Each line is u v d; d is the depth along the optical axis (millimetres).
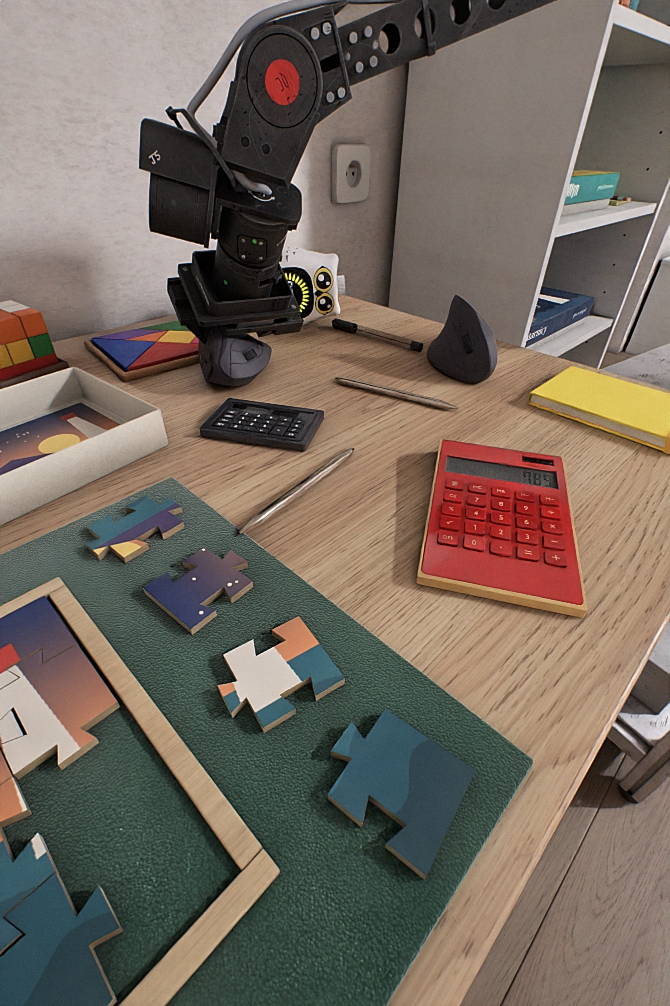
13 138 508
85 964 149
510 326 863
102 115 553
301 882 170
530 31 662
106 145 569
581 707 230
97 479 371
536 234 767
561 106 673
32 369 496
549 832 189
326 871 172
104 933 154
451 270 898
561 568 289
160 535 312
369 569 300
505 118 729
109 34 525
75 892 166
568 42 639
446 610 275
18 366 484
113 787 193
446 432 438
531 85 688
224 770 199
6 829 181
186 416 454
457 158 804
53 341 624
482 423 453
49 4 482
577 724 223
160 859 174
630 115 1017
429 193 865
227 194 364
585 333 1111
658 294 2437
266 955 154
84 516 327
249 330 478
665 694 808
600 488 373
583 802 860
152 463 390
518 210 771
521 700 232
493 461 369
